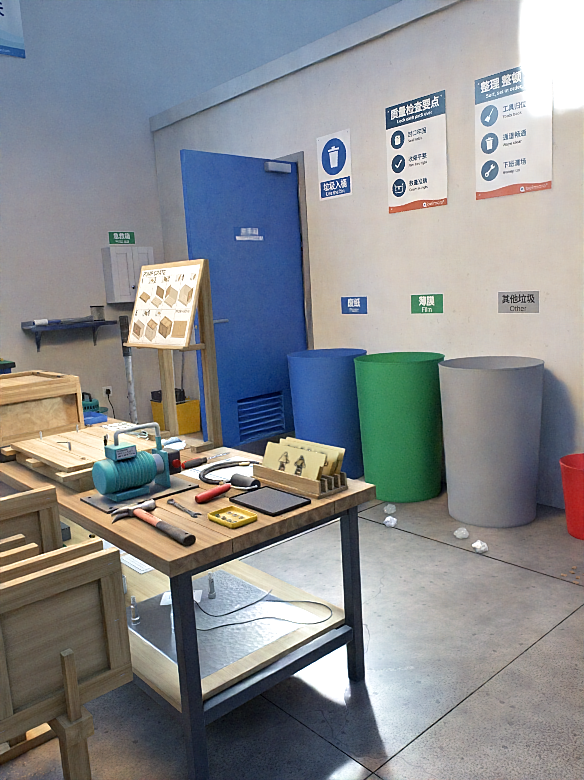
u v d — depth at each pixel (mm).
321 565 2826
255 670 1760
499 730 1744
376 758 1668
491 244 3407
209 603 2124
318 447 1937
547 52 3043
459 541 2996
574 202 3053
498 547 2906
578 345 3141
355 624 1957
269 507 1740
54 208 5161
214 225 3962
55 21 5048
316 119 4206
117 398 5656
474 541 2986
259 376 4305
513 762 1627
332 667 2073
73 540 2743
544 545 2899
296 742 1743
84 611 1413
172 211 5637
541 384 3095
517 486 3091
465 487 3163
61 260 5232
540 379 3071
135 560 2488
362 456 4060
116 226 5520
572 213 3068
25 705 1337
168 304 2421
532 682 1939
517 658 2064
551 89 3048
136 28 5494
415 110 3626
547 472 3363
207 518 1709
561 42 2989
